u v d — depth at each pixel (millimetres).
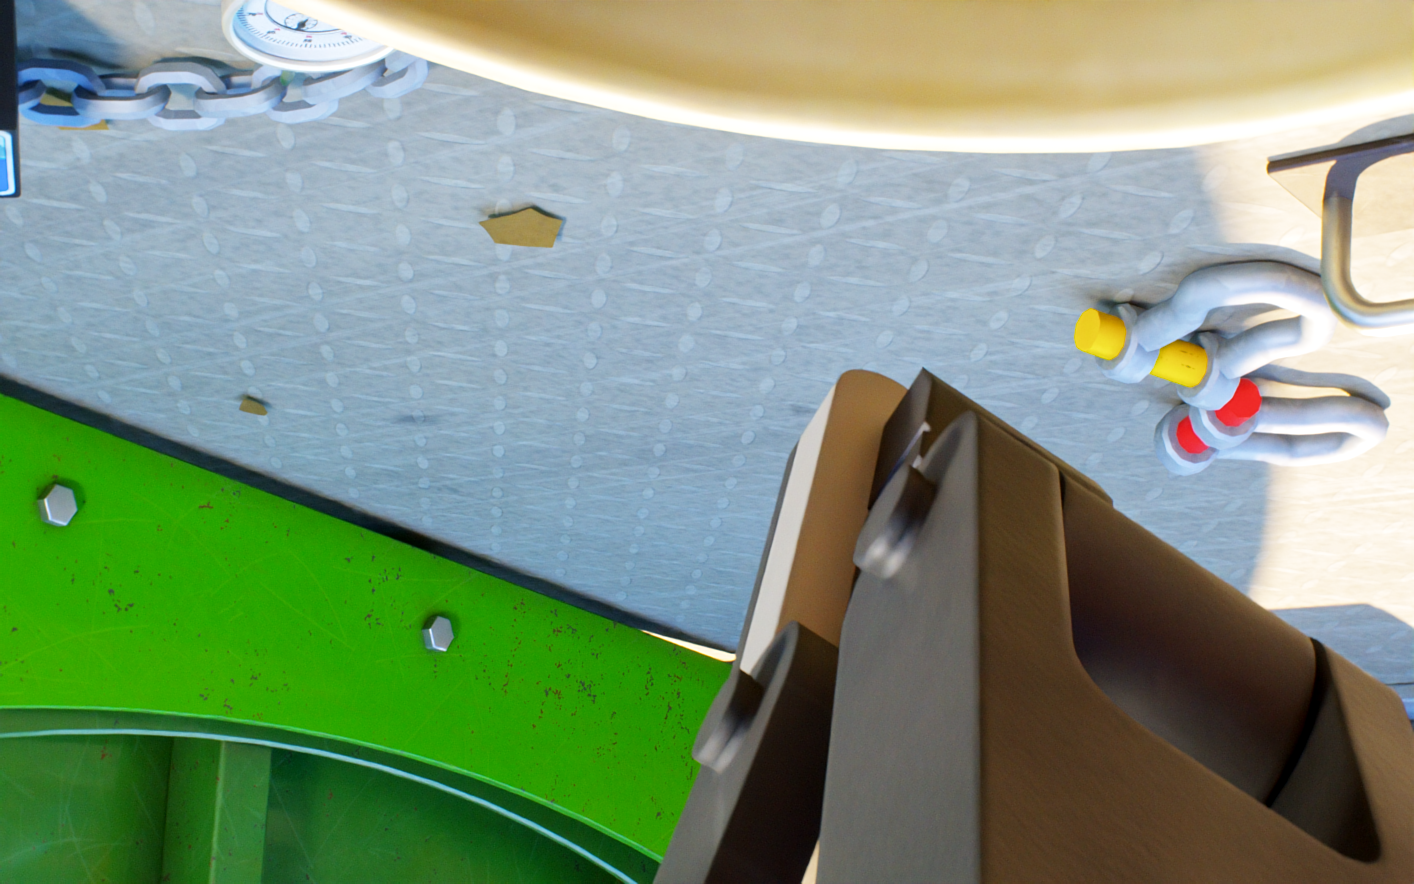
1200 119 337
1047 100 345
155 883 1480
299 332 1194
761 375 1177
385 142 954
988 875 75
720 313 1099
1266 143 864
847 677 107
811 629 137
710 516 1438
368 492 1476
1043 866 78
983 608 92
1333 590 1438
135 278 1144
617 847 1713
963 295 1042
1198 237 953
